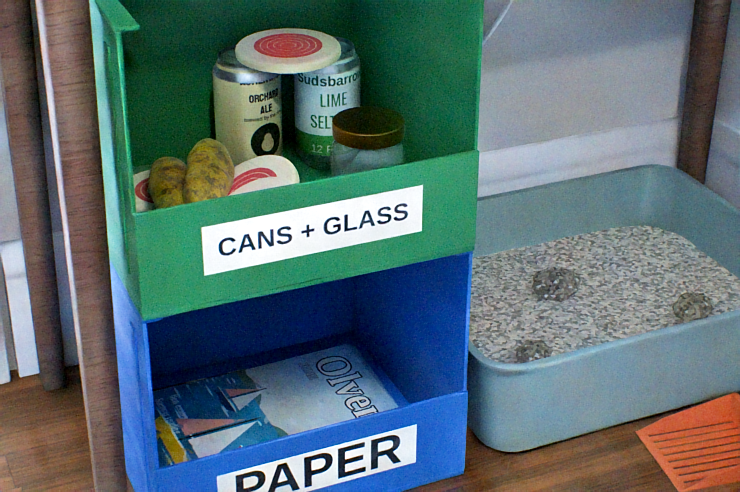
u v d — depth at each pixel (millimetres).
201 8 1333
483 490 1345
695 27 1652
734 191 1719
